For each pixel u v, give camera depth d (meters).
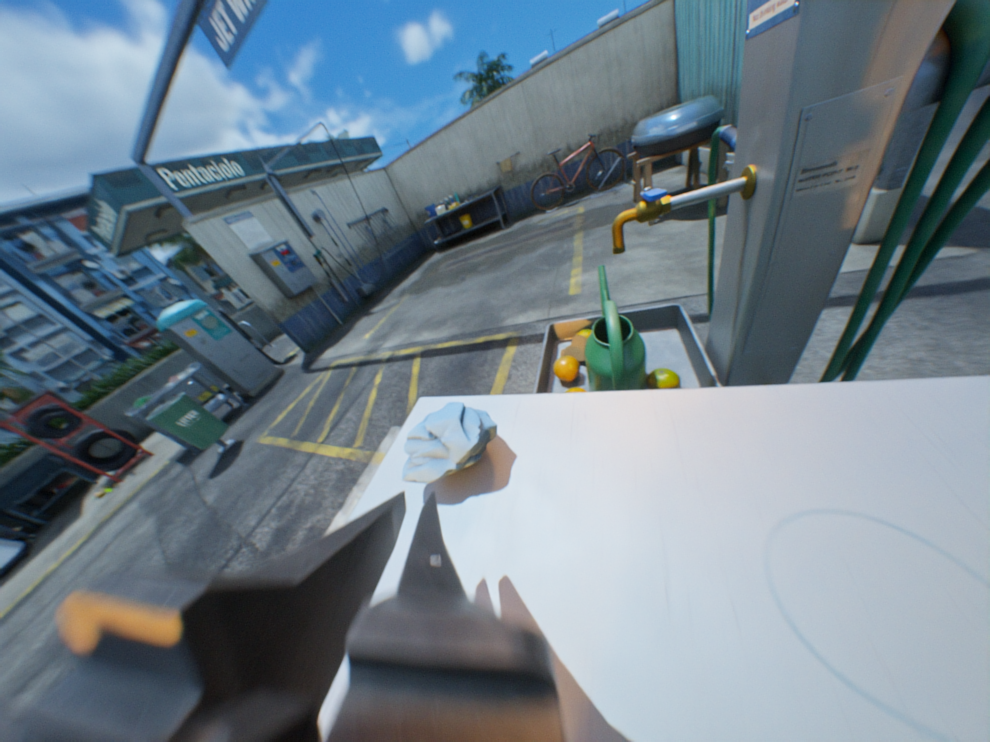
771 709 0.069
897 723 0.058
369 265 5.428
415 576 0.059
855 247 1.289
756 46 0.298
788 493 0.106
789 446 0.119
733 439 0.132
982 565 0.068
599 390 0.673
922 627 0.066
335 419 2.187
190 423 2.248
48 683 1.220
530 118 4.555
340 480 1.585
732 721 0.071
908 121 0.954
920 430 0.099
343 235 4.911
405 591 0.054
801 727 0.064
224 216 3.280
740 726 0.069
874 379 0.821
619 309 1.758
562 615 0.109
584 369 0.863
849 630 0.073
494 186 5.537
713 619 0.090
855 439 0.108
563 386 0.845
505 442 0.193
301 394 2.949
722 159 2.146
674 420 0.154
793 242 0.355
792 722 0.065
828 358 0.947
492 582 0.129
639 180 3.029
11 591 2.256
